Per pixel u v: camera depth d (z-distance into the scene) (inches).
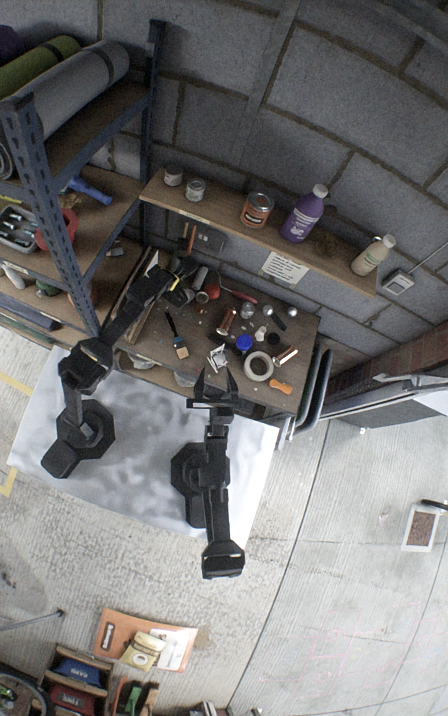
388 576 73.20
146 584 60.18
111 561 60.28
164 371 60.85
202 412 42.71
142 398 41.34
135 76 23.35
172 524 36.66
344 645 62.59
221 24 17.29
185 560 64.65
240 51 19.38
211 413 28.46
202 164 32.49
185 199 32.34
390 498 82.09
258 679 54.62
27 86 14.48
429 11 7.72
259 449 42.85
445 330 41.52
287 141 26.80
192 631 55.79
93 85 18.62
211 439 29.98
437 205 26.48
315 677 57.01
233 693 51.51
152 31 18.41
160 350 44.76
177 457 39.55
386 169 25.58
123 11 16.69
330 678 57.33
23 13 15.68
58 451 34.32
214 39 18.73
